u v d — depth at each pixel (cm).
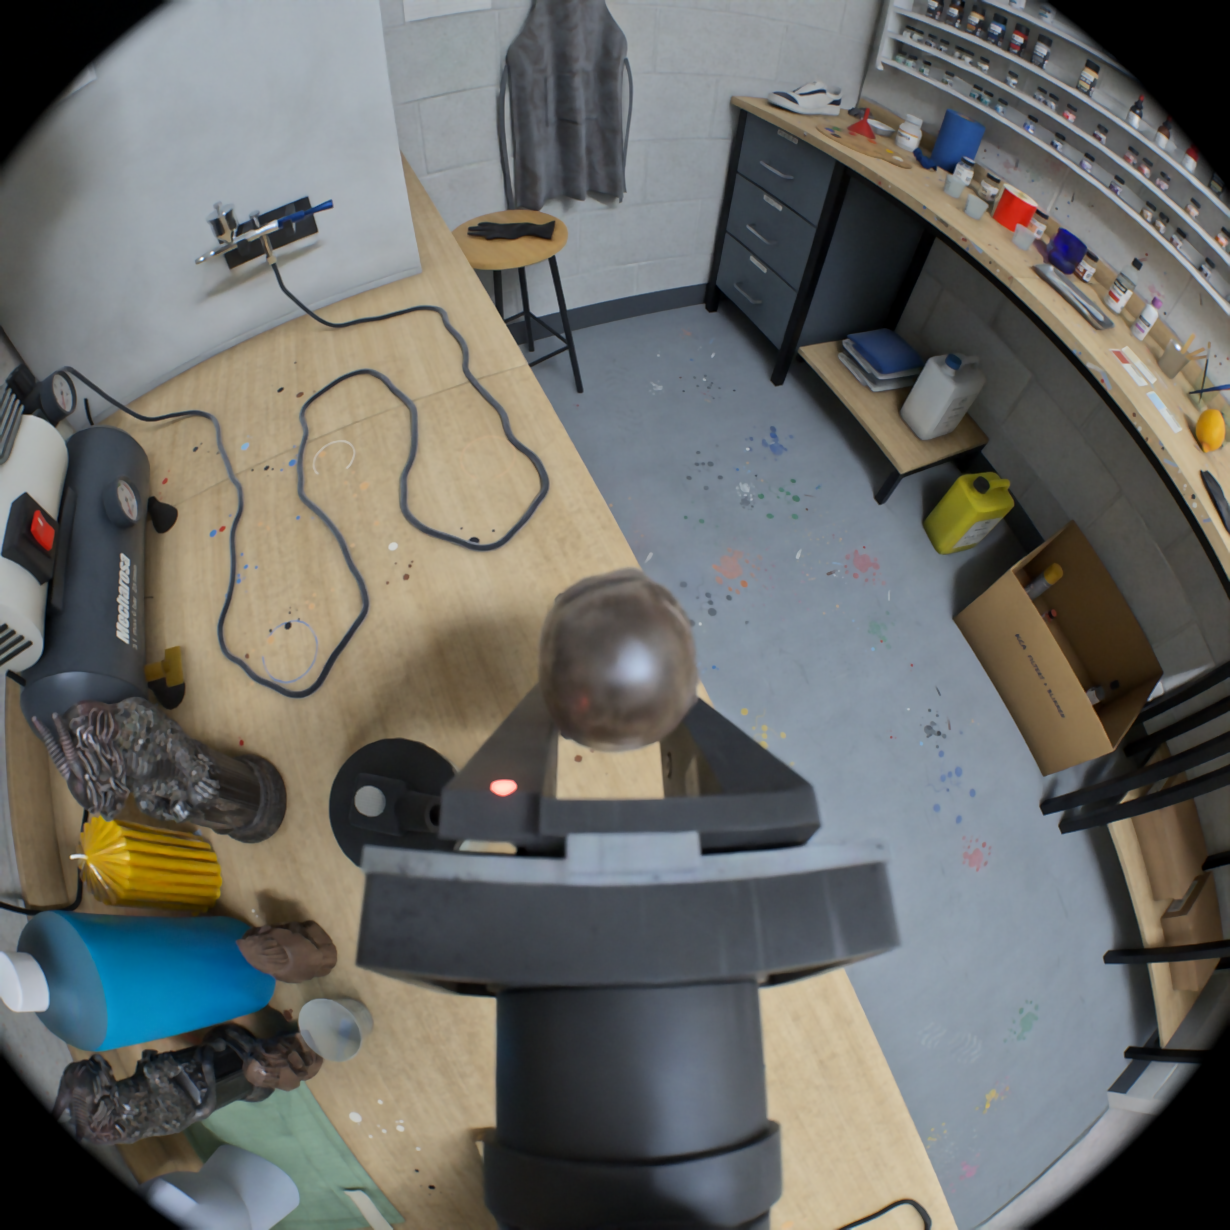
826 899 9.1
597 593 11.7
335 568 46.1
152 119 27.7
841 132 109.4
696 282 191.7
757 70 113.5
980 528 144.1
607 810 9.8
